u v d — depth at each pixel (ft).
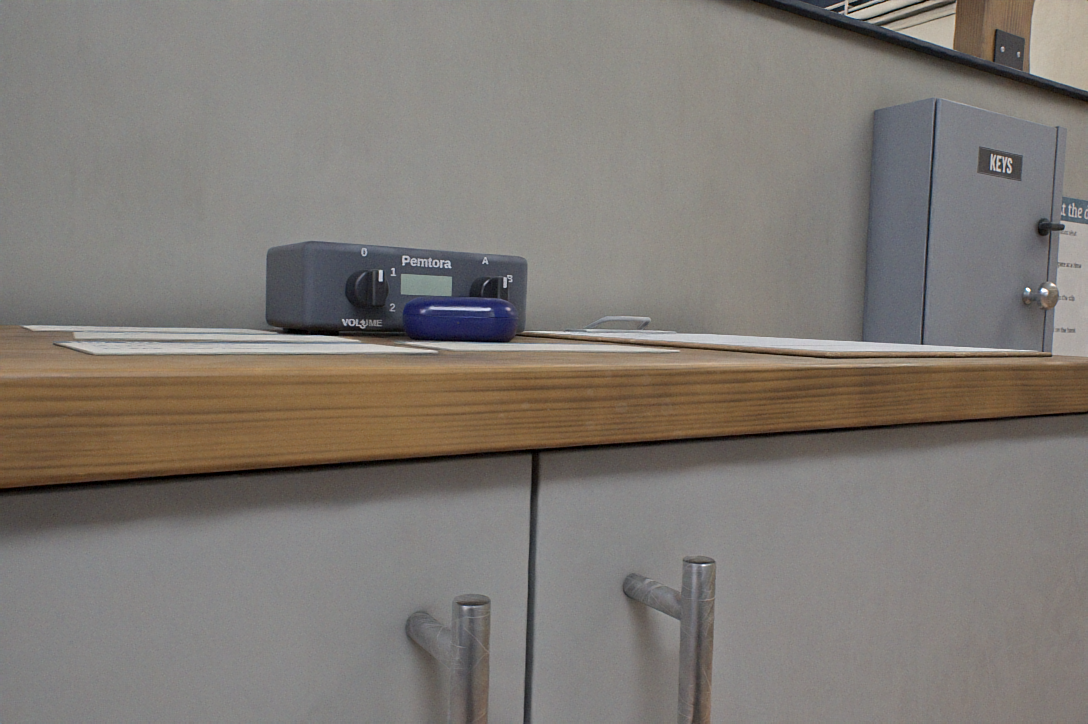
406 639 0.955
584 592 1.086
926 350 1.608
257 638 0.866
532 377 0.979
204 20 1.993
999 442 1.584
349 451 0.865
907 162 3.187
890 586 1.431
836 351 1.448
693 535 1.183
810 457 1.306
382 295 1.691
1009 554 1.622
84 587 0.779
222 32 2.015
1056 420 1.687
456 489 0.978
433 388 0.912
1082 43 11.342
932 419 1.405
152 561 0.809
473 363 0.976
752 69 2.948
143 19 1.925
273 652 0.875
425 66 2.294
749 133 2.958
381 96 2.232
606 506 1.098
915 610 1.472
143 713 0.813
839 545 1.354
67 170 1.862
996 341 3.360
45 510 0.759
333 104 2.165
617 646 1.120
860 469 1.372
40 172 1.836
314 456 0.846
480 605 0.838
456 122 2.353
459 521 0.983
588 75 2.581
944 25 12.927
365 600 0.926
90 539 0.780
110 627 0.793
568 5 2.529
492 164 2.420
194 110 1.991
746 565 1.243
